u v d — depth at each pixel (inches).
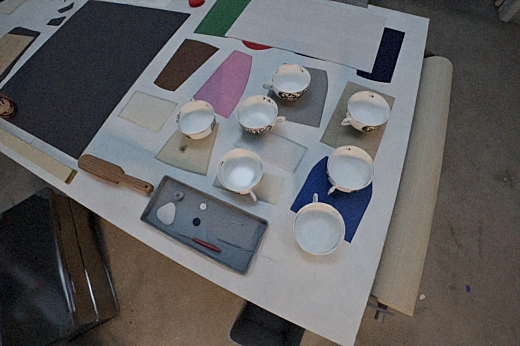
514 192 49.79
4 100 24.35
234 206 18.30
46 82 27.84
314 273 16.67
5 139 24.53
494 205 49.24
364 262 16.58
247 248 17.71
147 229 19.11
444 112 22.73
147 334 46.42
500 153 53.76
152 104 24.19
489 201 49.72
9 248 42.33
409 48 24.03
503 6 71.32
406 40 24.53
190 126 22.17
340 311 15.52
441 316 42.40
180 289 49.49
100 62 27.98
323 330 15.17
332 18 26.69
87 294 42.75
